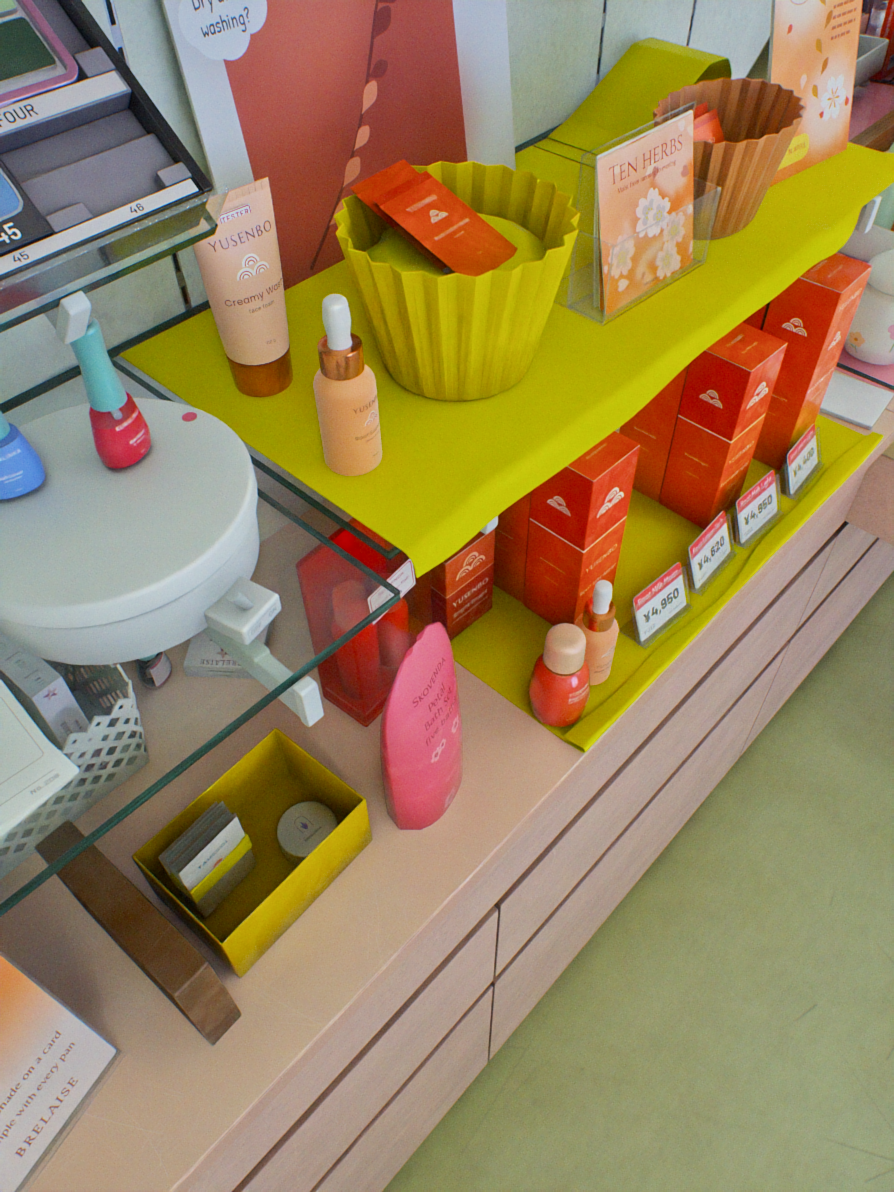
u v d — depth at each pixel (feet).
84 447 1.490
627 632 2.468
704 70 2.595
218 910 1.972
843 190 2.410
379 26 2.009
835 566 3.894
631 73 2.673
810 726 5.145
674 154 1.967
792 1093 3.918
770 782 4.914
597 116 2.646
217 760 2.229
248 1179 2.158
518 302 1.636
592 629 2.203
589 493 2.056
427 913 1.966
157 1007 1.847
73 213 1.064
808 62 2.315
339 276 2.162
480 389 1.798
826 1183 3.699
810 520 2.754
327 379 1.545
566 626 2.106
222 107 1.823
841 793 4.863
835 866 4.593
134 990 1.870
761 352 2.337
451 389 1.787
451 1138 3.829
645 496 2.826
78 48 1.130
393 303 1.642
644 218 1.982
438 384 1.781
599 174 1.829
